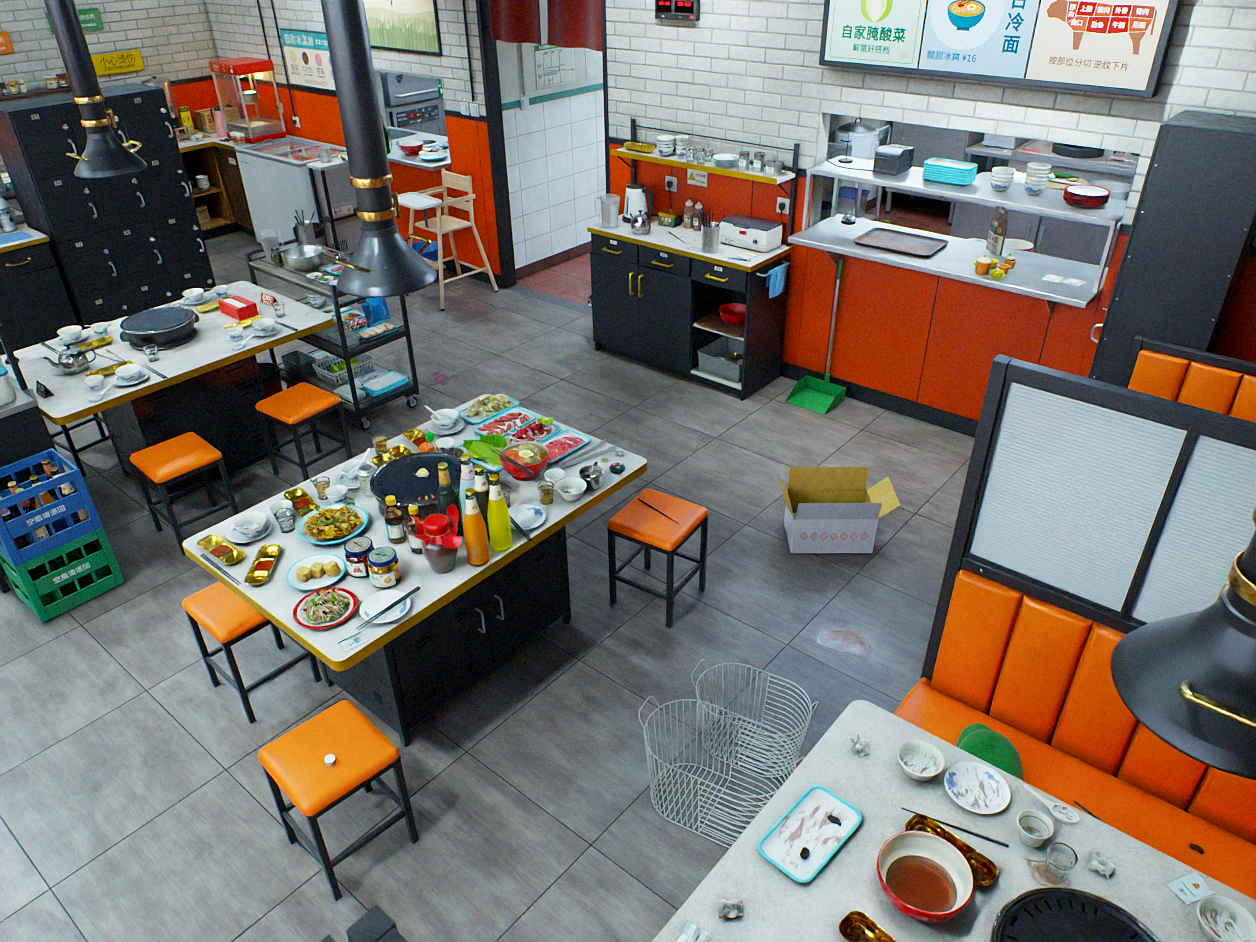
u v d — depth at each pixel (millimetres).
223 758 3195
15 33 7125
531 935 2626
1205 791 2378
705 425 5188
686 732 3266
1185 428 2069
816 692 3420
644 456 4907
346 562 2832
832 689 3432
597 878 2778
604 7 5387
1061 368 4545
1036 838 1963
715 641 3667
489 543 3001
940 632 2770
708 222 5574
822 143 4924
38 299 5593
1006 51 4025
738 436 5075
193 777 3125
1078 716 2530
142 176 5827
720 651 3617
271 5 7511
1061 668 2502
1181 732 1185
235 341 4455
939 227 8275
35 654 3660
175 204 6049
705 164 5209
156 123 5782
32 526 3639
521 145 6798
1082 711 2514
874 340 5174
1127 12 3670
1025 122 4165
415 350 6138
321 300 5427
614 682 3482
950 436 5038
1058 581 2458
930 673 2866
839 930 1826
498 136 6531
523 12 5902
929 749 2191
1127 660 1289
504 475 3359
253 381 4695
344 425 4709
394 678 3047
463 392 5592
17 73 7229
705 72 5141
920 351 5015
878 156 4717
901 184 4576
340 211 7391
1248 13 3474
